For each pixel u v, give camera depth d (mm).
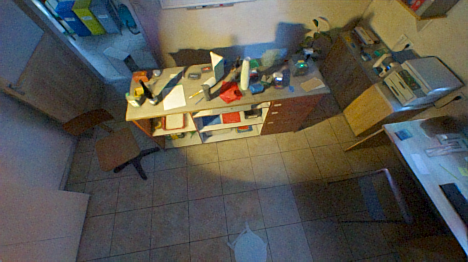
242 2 2131
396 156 2332
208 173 2246
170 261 1821
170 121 2026
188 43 2528
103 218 2013
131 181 2206
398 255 1829
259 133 2385
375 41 2300
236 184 2179
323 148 2393
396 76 1846
